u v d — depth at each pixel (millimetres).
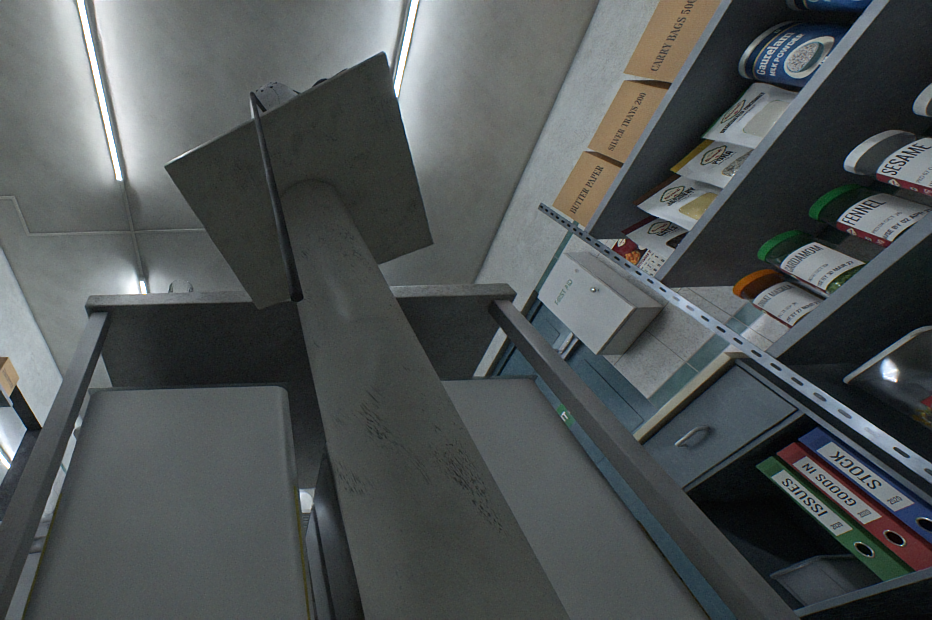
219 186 565
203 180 559
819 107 1052
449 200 2762
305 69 2234
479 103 2367
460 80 2287
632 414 2016
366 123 515
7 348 2964
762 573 1262
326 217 466
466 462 226
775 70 1154
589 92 2140
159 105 2335
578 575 484
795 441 1172
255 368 967
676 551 1828
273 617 457
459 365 977
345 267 381
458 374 999
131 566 500
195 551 512
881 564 974
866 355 1117
